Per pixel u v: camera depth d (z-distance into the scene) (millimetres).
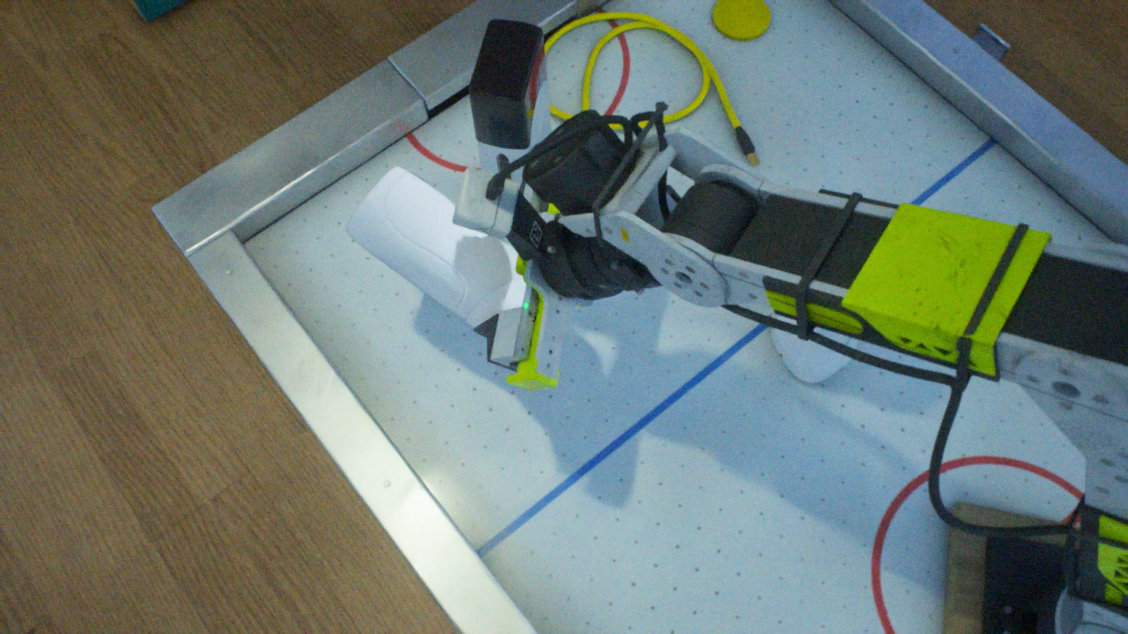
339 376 840
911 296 456
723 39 1019
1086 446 447
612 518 821
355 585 1549
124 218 1826
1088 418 427
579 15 1024
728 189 560
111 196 1846
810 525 815
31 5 2035
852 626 782
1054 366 410
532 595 797
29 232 1818
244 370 1699
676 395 863
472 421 857
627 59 1011
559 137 556
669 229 540
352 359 883
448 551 778
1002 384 861
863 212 500
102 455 1642
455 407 863
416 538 782
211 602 1542
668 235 536
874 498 823
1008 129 937
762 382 866
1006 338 425
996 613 753
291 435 1650
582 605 793
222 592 1548
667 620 787
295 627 1525
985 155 956
